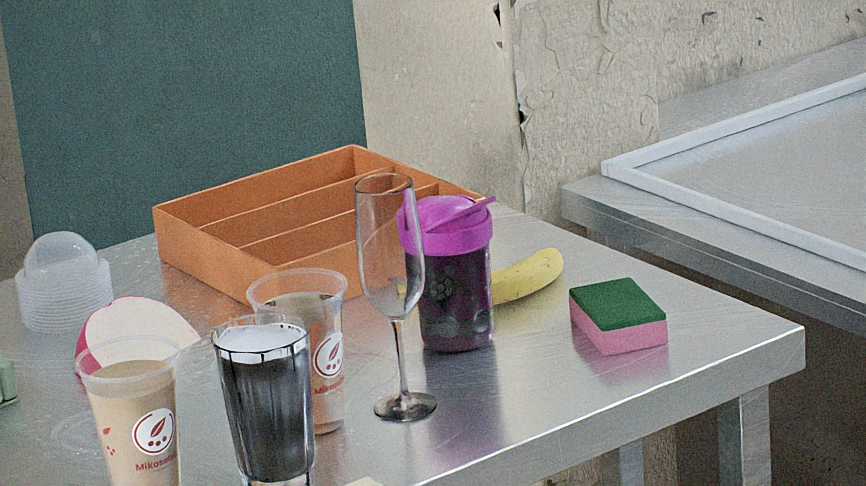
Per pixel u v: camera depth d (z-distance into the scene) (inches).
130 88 160.75
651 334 86.99
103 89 159.55
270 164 168.99
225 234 97.43
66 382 88.87
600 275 93.99
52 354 91.44
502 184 110.40
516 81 107.71
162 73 161.91
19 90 155.89
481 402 84.17
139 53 160.46
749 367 86.59
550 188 110.58
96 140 160.25
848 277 97.58
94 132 160.00
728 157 112.10
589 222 109.23
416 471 79.64
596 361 86.52
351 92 171.47
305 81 168.90
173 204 99.43
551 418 82.48
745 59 123.51
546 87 108.89
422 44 112.65
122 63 159.89
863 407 136.05
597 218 108.62
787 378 131.54
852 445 136.20
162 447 77.54
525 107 108.41
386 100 116.79
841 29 127.10
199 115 164.49
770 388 130.94
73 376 89.33
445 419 83.15
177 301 95.32
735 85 122.01
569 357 87.05
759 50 123.93
